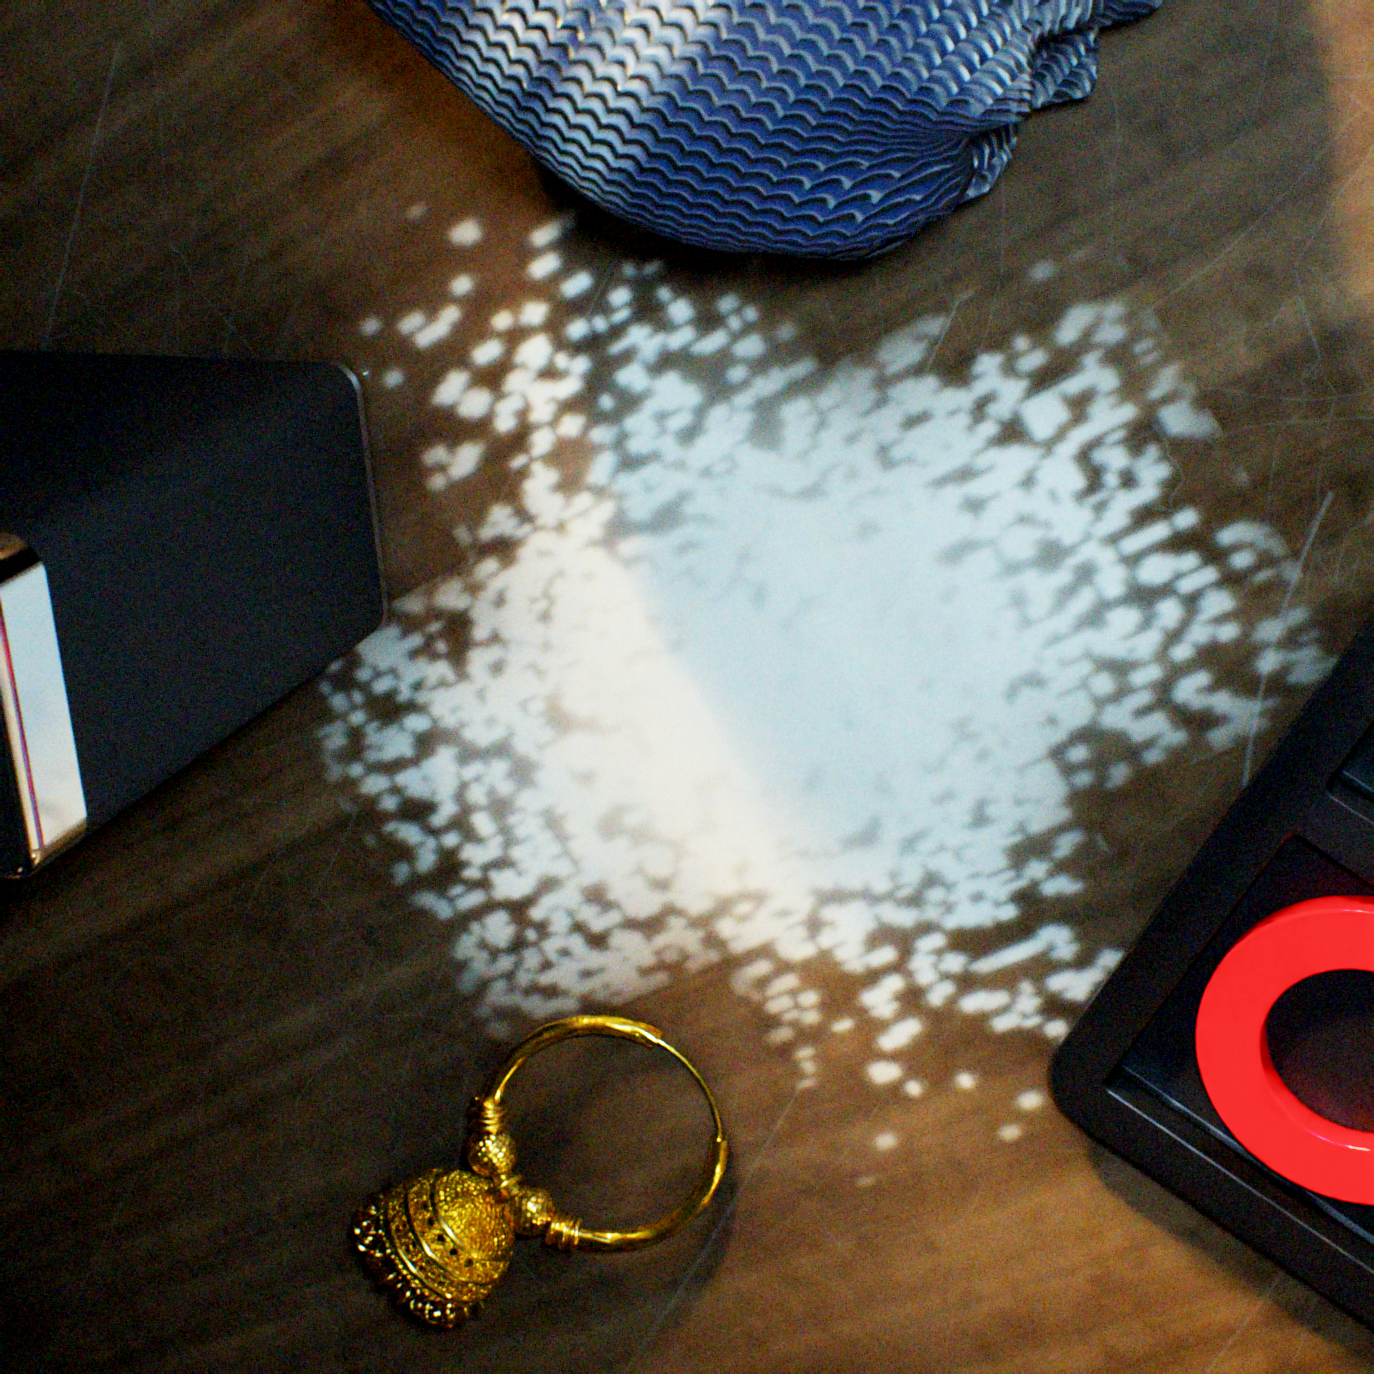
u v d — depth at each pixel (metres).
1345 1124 0.315
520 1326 0.373
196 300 0.334
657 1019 0.347
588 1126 0.357
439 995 0.358
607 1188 0.359
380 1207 0.357
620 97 0.243
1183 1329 0.334
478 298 0.320
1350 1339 0.327
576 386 0.319
